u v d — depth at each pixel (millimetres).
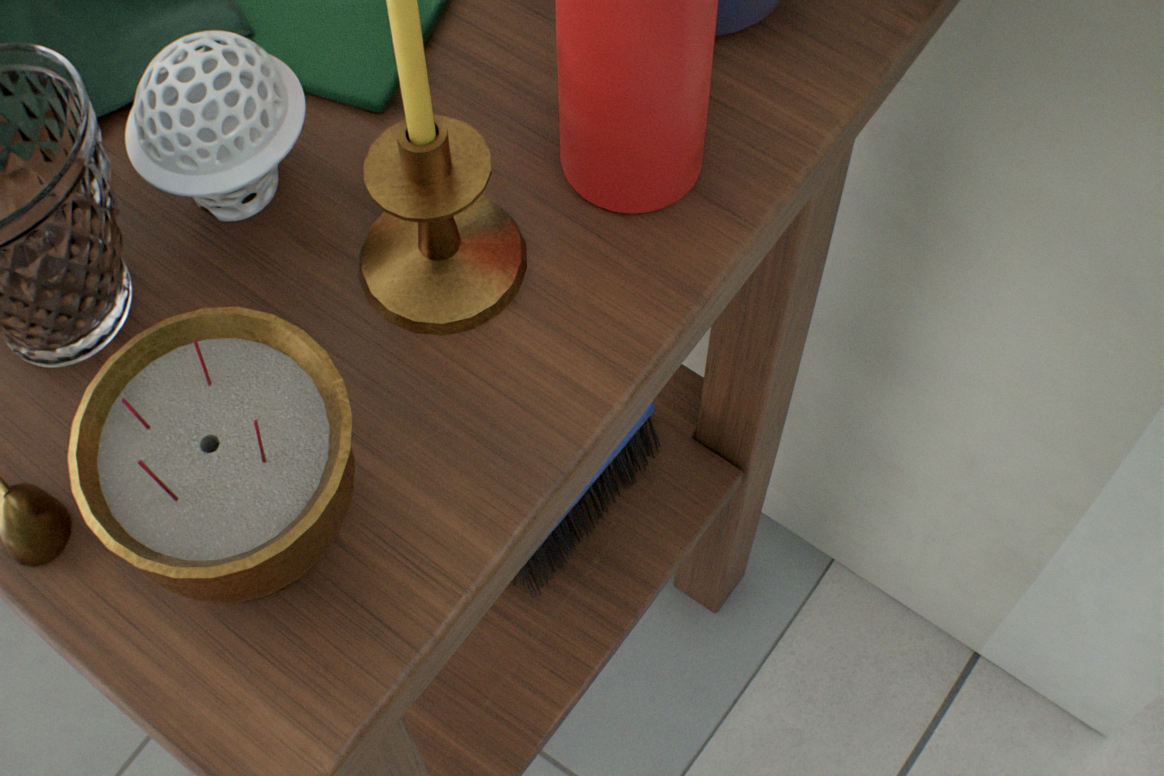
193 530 414
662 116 482
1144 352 782
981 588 1132
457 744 900
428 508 478
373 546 472
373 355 506
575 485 495
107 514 416
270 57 503
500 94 562
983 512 1041
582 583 951
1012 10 658
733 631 1244
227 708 446
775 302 799
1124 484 892
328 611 461
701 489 982
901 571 1205
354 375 503
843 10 582
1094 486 917
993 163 753
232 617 460
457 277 510
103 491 421
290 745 440
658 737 1200
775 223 538
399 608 461
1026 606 1104
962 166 773
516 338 508
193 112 474
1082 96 669
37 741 1200
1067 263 773
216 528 414
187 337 444
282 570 425
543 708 911
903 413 1012
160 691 448
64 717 1212
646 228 530
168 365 441
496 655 928
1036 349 852
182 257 529
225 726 443
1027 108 703
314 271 524
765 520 1294
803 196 554
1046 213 754
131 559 404
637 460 972
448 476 484
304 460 425
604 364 503
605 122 487
